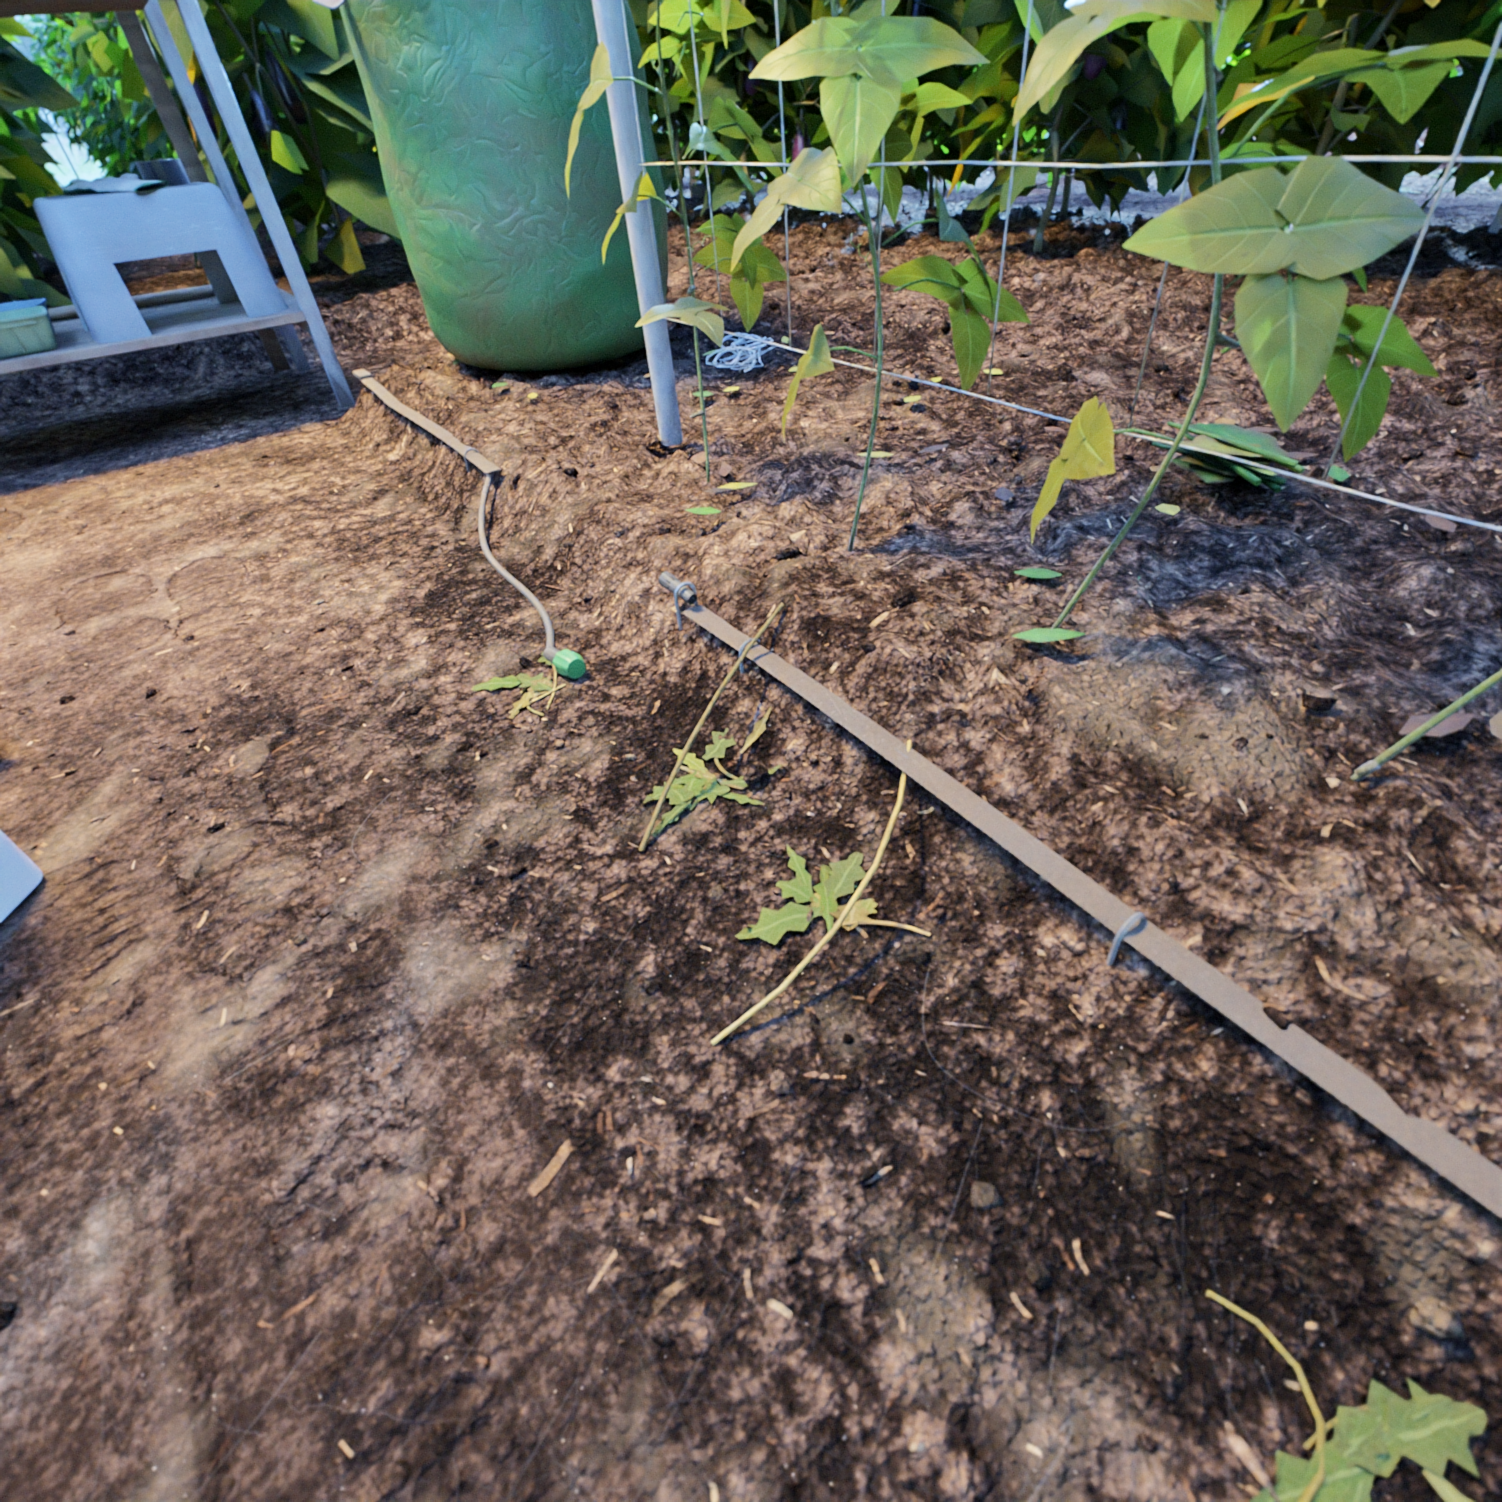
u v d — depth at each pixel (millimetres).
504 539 1141
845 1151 465
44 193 2629
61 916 653
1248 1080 439
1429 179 3207
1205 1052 460
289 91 2351
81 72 4293
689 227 3252
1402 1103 395
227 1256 445
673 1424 374
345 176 2371
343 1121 499
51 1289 440
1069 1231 425
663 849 662
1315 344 433
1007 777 586
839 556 843
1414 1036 405
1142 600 703
